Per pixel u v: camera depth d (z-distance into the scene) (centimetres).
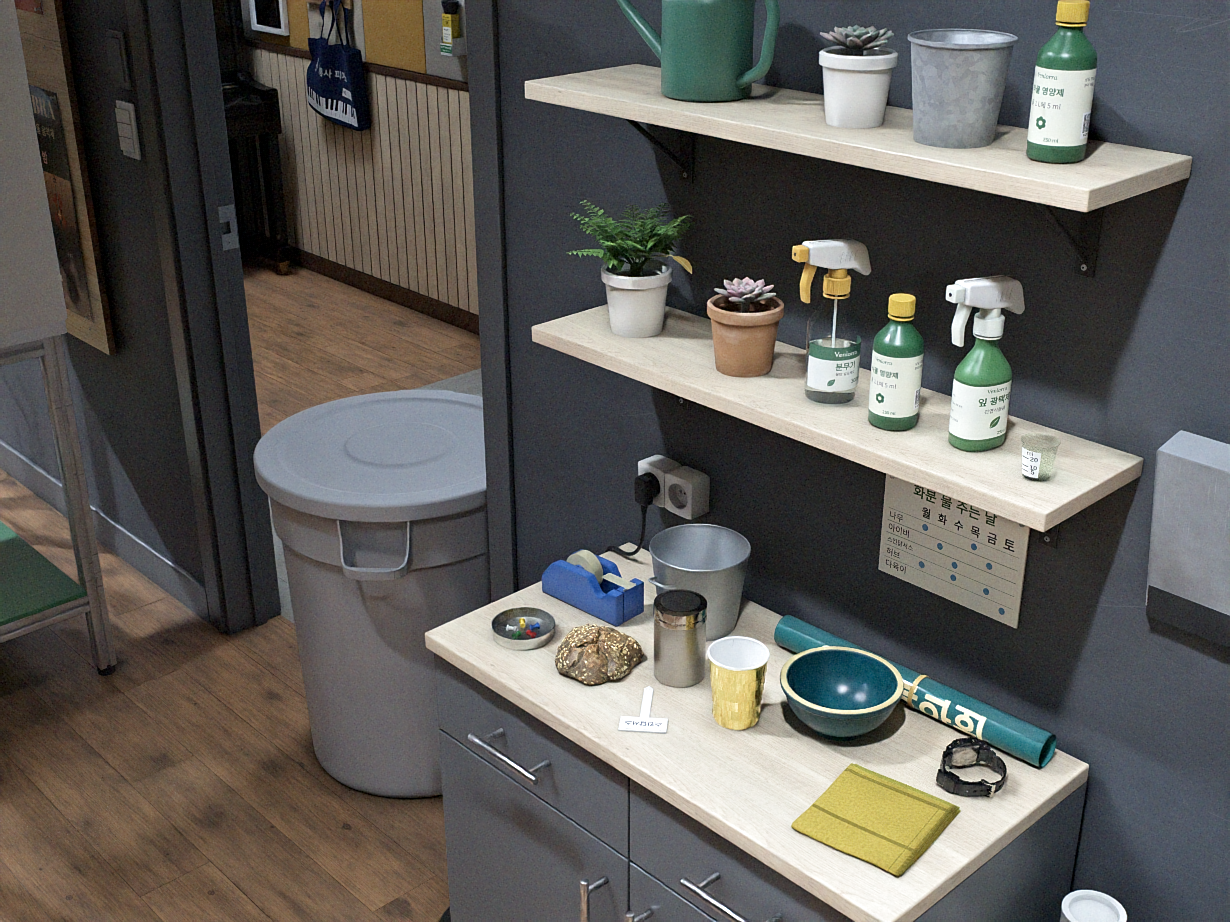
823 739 178.4
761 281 180.0
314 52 574.4
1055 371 163.1
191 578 360.5
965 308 152.5
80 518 321.3
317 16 574.1
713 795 168.3
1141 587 162.9
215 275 321.1
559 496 238.9
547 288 225.5
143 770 304.9
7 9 276.9
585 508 234.6
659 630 186.9
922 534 183.8
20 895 270.0
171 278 319.2
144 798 296.3
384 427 294.0
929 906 154.2
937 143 148.1
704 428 208.4
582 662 189.8
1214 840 165.5
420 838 284.6
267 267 638.3
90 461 390.6
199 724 320.2
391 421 298.3
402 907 266.7
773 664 194.0
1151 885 173.8
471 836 211.3
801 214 183.6
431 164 546.4
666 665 188.0
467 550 272.9
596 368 222.3
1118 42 146.6
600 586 209.2
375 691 283.5
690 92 170.4
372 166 575.7
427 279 570.7
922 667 190.7
